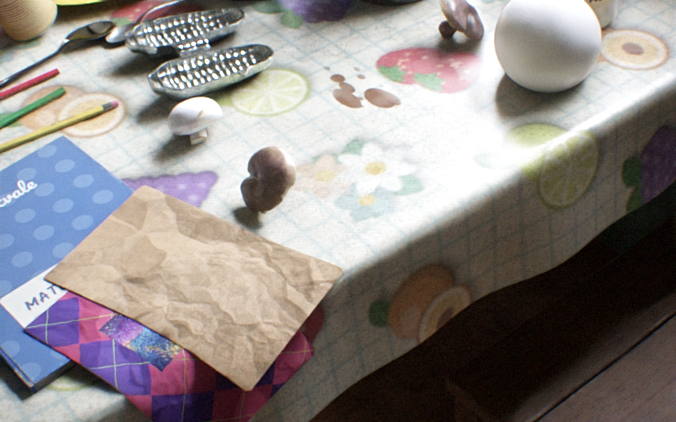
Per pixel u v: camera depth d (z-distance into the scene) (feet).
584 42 3.451
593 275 4.412
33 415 2.795
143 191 3.335
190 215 3.250
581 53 3.456
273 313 2.985
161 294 3.016
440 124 3.509
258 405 3.032
